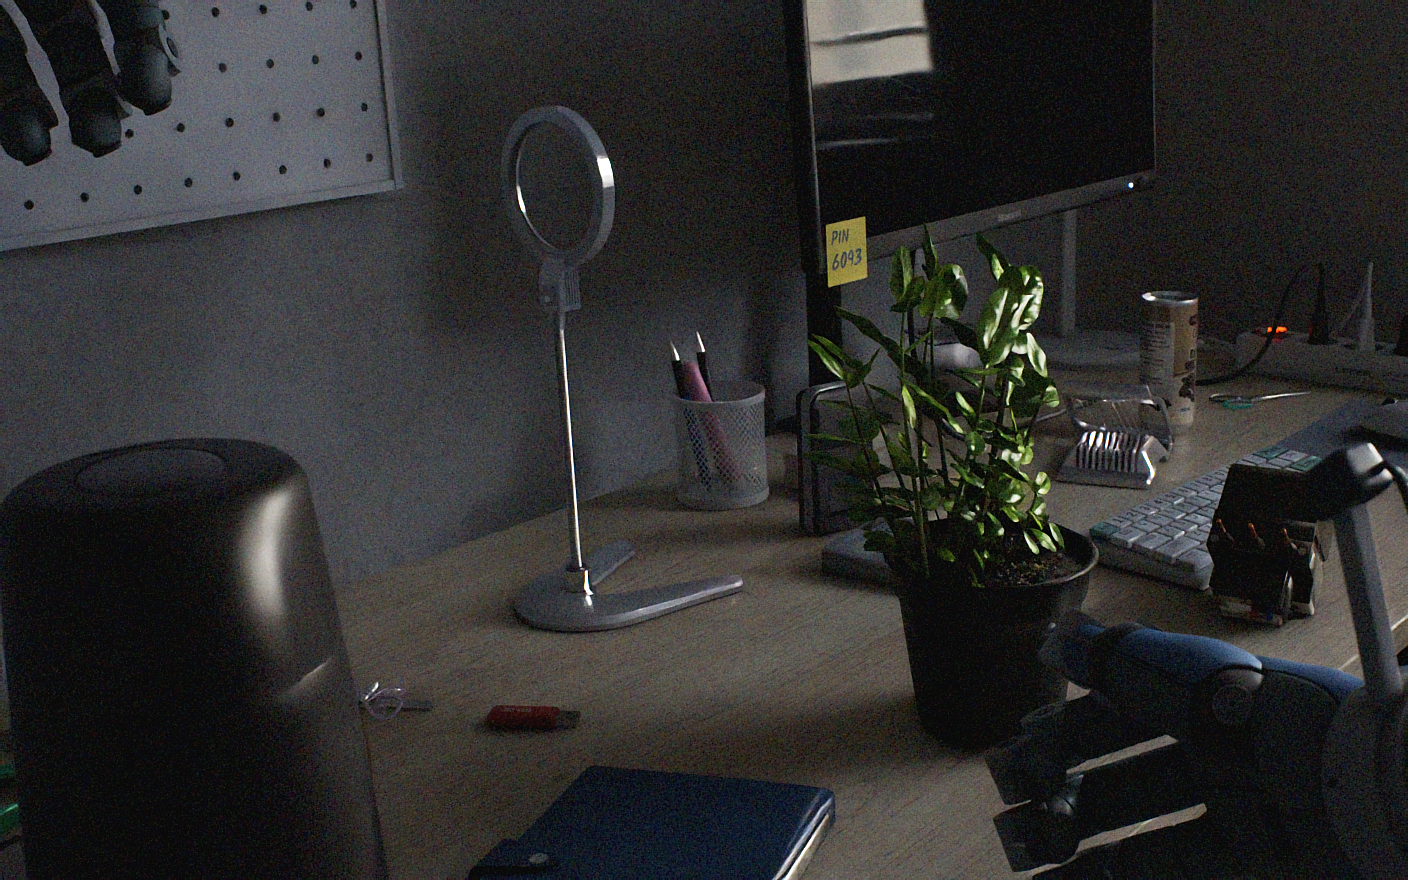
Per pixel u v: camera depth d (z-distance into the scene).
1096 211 2.086
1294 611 1.150
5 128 0.770
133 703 0.514
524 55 1.371
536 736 1.018
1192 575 1.196
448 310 1.356
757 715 1.032
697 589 1.217
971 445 0.877
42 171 1.064
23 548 0.521
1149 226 2.192
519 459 1.440
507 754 0.996
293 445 1.268
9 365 1.095
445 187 1.334
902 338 0.896
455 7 1.312
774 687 1.071
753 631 1.162
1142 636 0.716
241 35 1.152
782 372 1.683
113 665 0.513
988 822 0.893
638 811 0.888
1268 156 2.057
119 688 0.515
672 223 1.532
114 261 1.137
